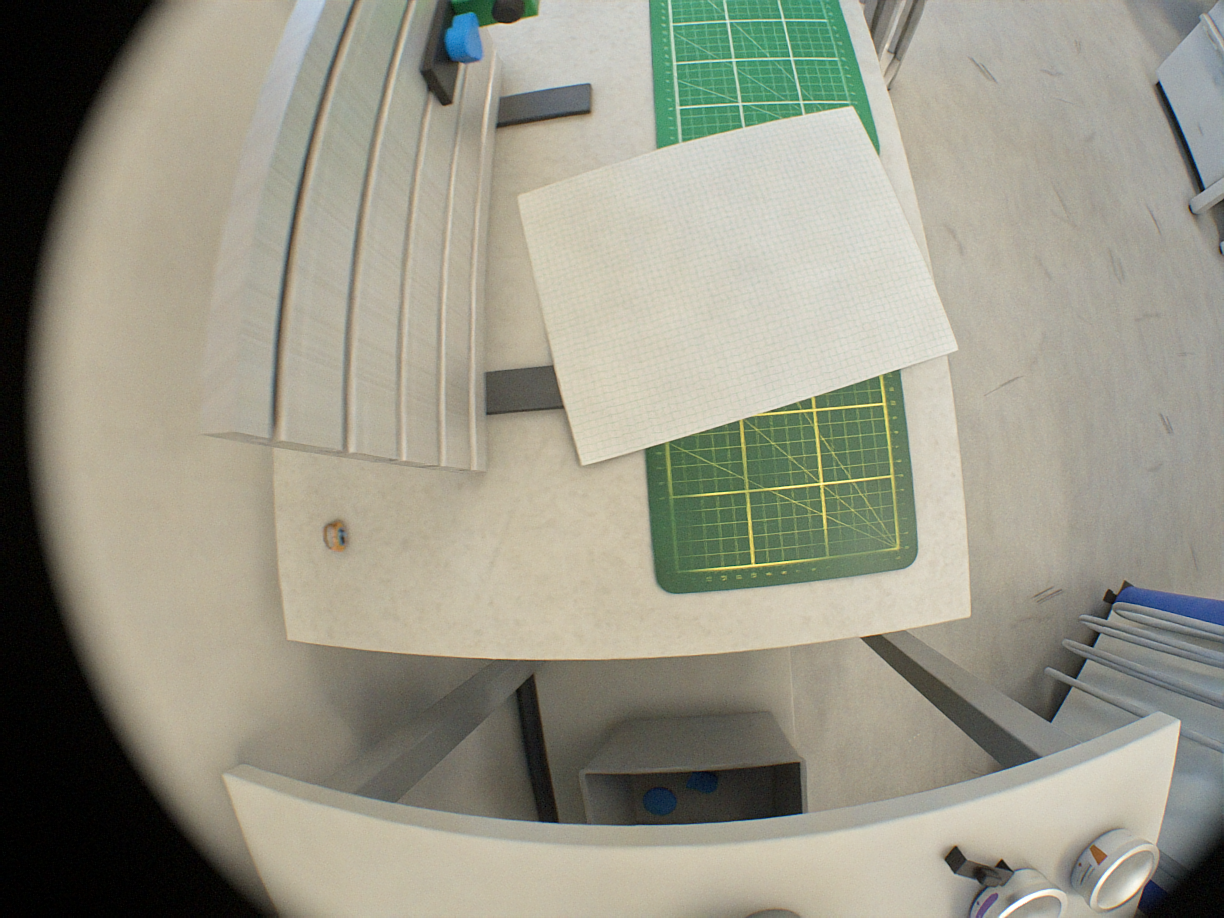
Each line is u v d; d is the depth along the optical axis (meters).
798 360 0.412
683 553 0.393
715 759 0.729
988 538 1.169
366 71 0.228
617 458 0.405
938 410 0.409
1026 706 1.103
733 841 0.273
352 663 0.545
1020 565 1.158
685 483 0.400
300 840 0.262
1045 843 0.262
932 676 0.601
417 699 0.674
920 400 0.410
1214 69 1.046
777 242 0.426
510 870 0.265
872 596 0.389
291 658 0.439
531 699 1.110
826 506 0.397
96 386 0.248
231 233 0.161
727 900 0.262
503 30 0.468
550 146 0.445
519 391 0.405
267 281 0.170
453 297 0.356
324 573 0.391
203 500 0.361
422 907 0.257
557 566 0.394
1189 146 1.267
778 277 0.422
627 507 0.400
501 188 0.439
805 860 0.267
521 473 0.404
